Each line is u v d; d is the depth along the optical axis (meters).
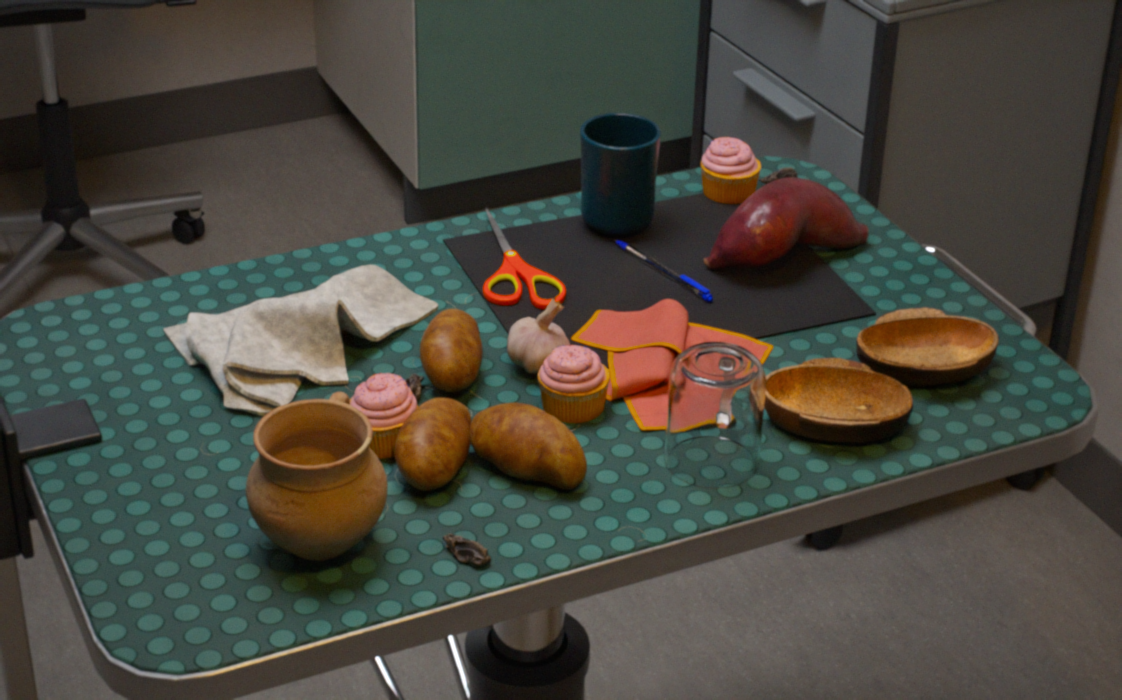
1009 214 2.686
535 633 1.896
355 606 1.487
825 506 1.616
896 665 2.647
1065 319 2.838
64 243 3.384
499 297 1.851
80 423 1.667
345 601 1.492
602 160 1.909
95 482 1.612
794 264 1.928
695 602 2.750
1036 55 2.566
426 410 1.613
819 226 1.910
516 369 1.766
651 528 1.574
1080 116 2.661
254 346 1.733
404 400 1.637
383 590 1.503
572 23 3.505
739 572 2.807
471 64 3.457
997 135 2.602
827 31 2.533
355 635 1.466
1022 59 2.557
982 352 1.782
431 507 1.592
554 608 1.892
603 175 1.918
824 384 1.727
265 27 3.877
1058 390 1.753
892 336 1.795
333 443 1.557
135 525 1.565
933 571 2.817
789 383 1.722
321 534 1.478
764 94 2.648
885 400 1.710
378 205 3.707
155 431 1.675
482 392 1.734
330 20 3.814
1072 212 2.746
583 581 1.539
